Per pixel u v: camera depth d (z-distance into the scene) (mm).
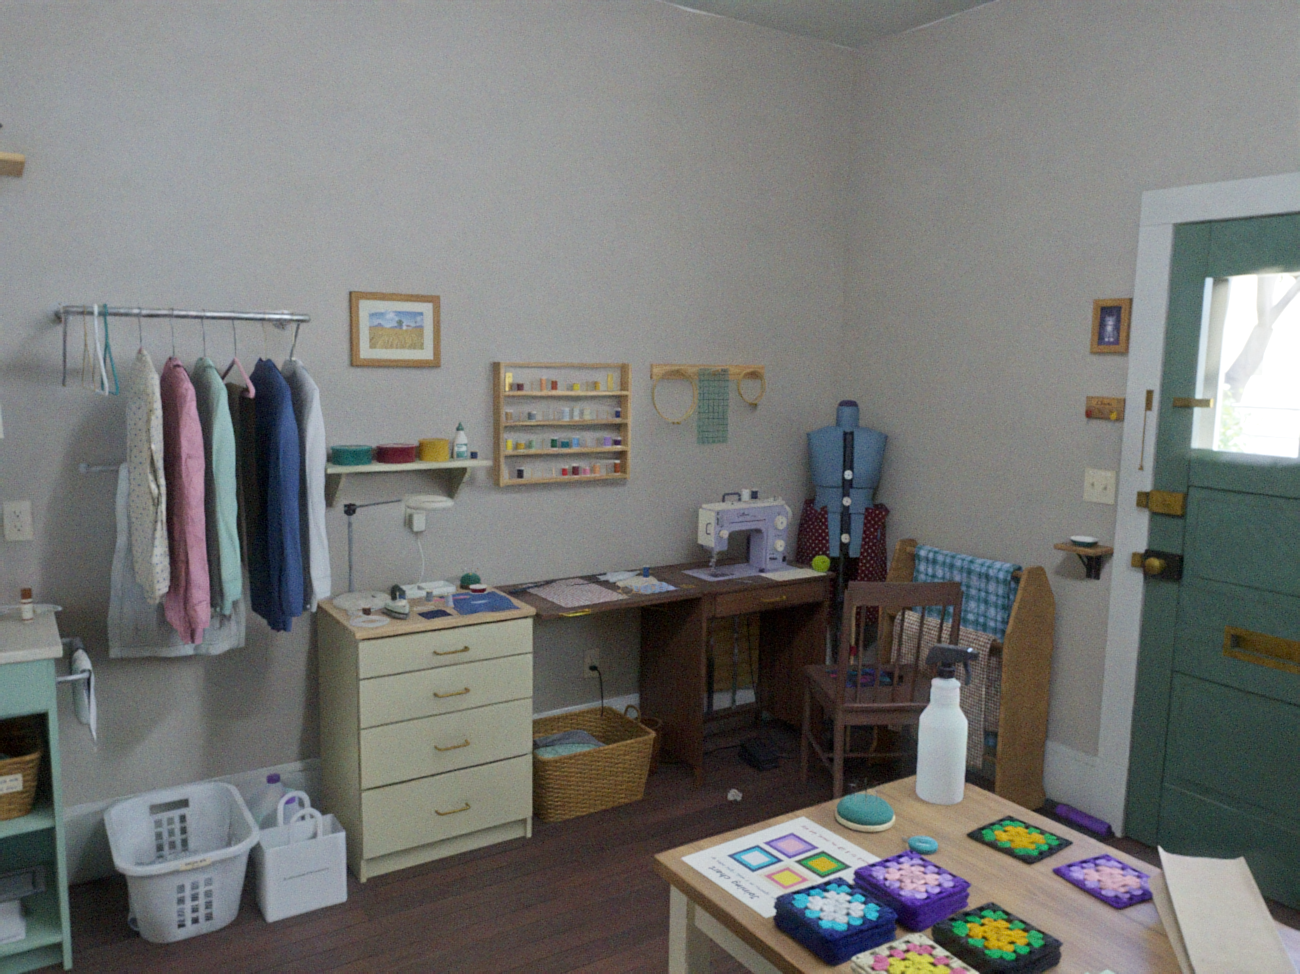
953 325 3920
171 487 2745
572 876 3097
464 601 3300
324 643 3230
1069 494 3536
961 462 3925
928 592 3268
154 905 2665
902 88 4069
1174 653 3230
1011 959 1375
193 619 2606
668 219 3880
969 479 3897
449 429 3492
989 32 3708
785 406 4314
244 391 2718
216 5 2943
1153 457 3254
